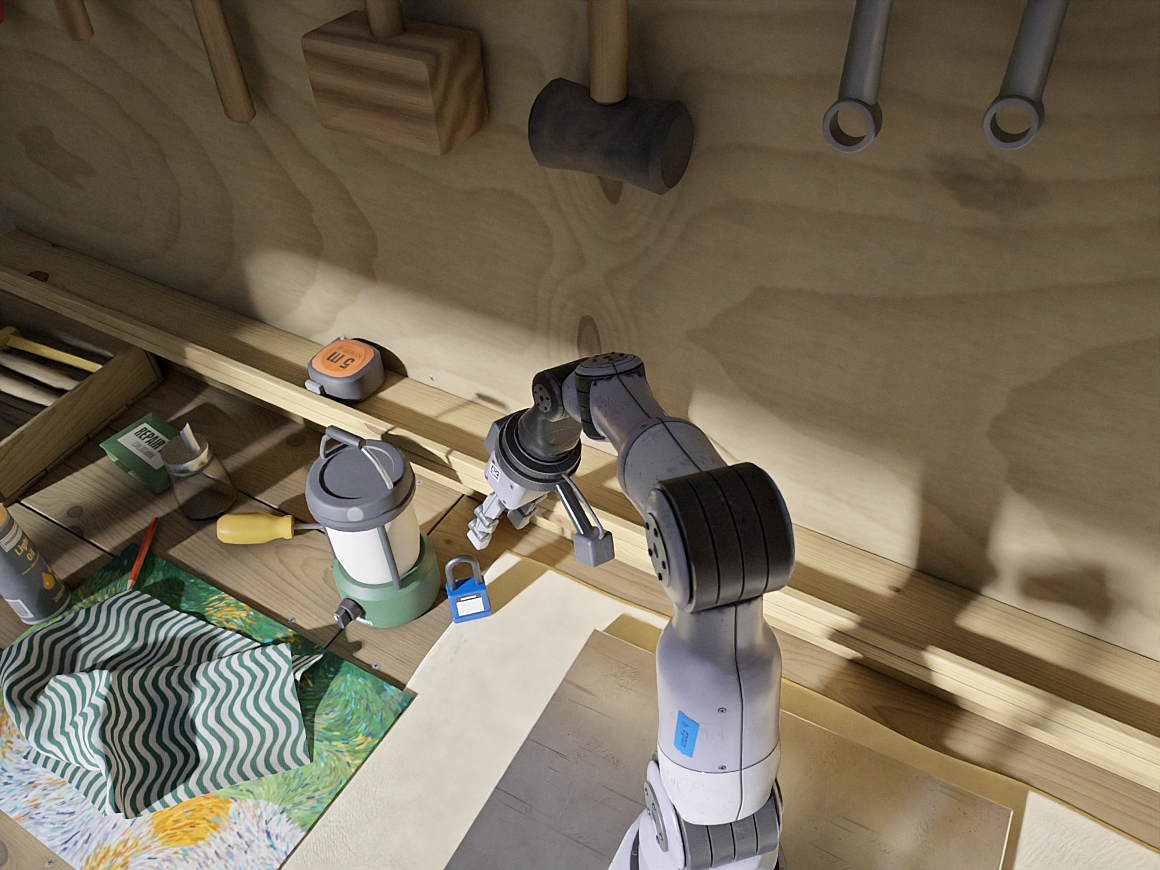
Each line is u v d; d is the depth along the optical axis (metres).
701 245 0.695
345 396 0.969
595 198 0.720
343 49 0.663
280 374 1.027
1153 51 0.470
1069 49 0.489
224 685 0.896
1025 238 0.564
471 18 0.675
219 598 0.993
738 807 0.512
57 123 1.064
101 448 1.184
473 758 0.848
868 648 0.741
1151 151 0.499
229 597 0.993
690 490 0.423
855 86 0.513
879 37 0.493
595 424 0.598
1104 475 0.639
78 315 1.138
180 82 0.899
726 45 0.587
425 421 0.958
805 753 0.819
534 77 0.679
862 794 0.790
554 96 0.615
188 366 1.067
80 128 1.045
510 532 1.049
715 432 0.815
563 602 0.973
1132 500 0.640
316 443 1.173
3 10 0.941
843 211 0.617
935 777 0.798
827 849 0.757
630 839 0.673
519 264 0.811
